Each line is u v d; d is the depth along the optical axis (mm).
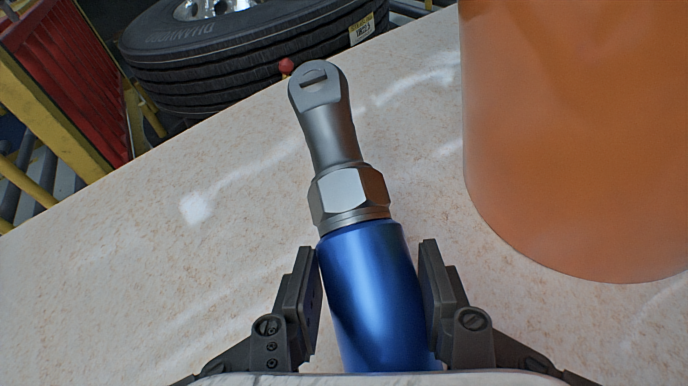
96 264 277
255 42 788
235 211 288
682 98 82
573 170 129
